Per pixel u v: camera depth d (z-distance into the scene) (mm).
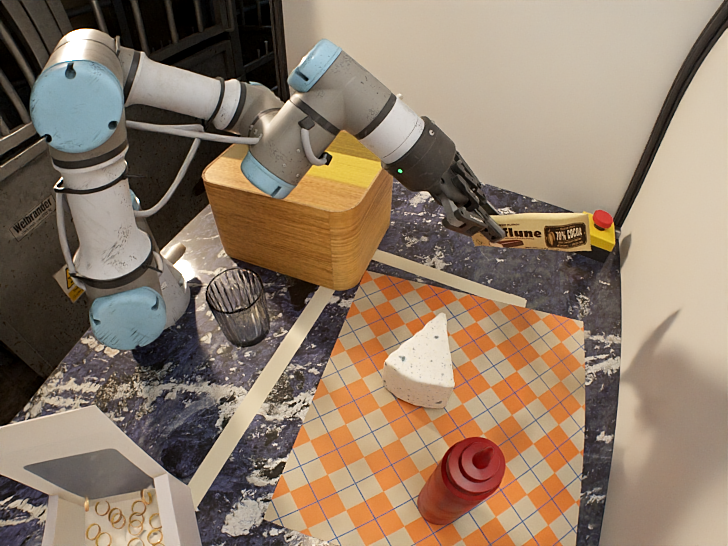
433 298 627
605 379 526
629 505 351
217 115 426
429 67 709
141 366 543
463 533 398
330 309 617
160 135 1522
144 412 496
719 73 414
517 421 490
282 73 828
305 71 351
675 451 312
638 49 505
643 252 574
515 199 805
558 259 690
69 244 1276
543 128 693
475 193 479
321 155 419
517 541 386
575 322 593
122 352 558
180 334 583
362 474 450
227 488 436
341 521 412
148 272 406
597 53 544
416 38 677
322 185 564
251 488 438
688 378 335
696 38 460
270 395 521
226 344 573
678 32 464
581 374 531
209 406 508
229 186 565
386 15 665
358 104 372
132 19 1988
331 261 594
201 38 1469
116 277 370
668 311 429
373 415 501
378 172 584
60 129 248
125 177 332
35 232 1120
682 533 263
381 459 462
